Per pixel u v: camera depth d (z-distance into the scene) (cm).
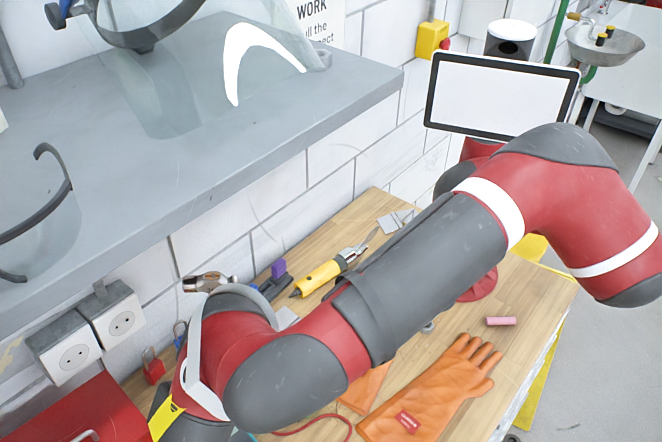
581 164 54.4
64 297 40.6
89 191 47.7
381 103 140.1
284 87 64.1
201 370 51.9
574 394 195.9
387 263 48.6
